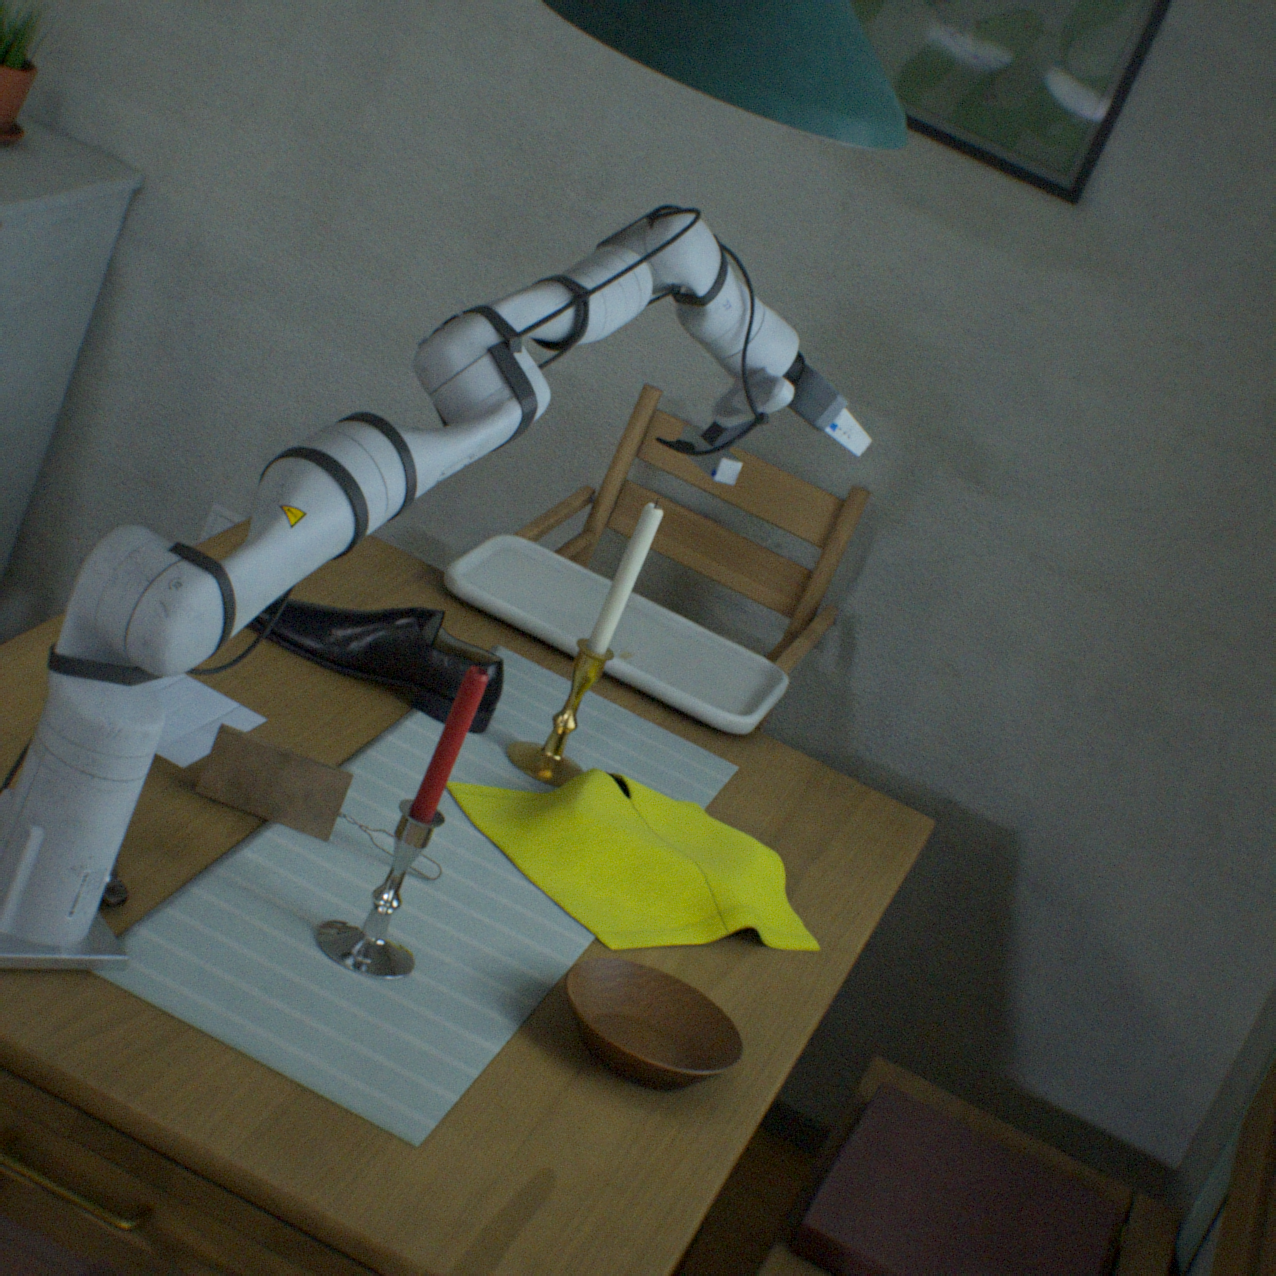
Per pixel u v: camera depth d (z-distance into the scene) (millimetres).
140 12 4014
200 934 2452
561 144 3889
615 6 2405
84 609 2229
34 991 2279
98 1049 2241
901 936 4026
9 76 3853
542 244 3930
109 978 2335
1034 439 3804
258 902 2540
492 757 3007
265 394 4100
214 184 4044
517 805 2911
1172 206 3682
